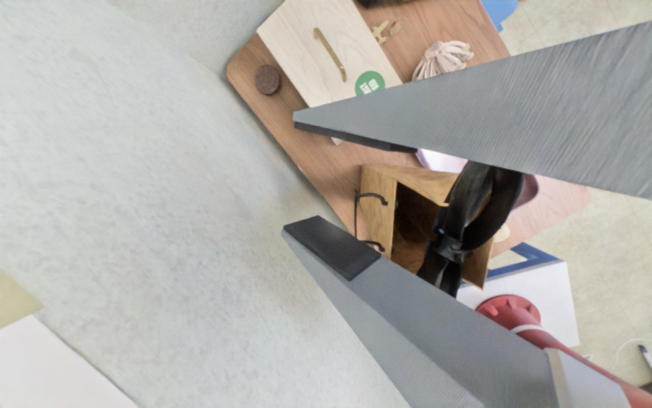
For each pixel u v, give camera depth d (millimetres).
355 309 51
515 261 1254
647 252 1176
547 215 504
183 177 196
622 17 942
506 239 527
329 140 506
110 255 112
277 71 467
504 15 637
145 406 89
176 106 267
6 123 111
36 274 87
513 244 528
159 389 96
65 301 89
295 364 168
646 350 1289
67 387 75
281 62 366
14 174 101
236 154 327
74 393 76
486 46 434
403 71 458
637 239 1164
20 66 135
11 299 77
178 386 102
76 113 147
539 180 487
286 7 346
